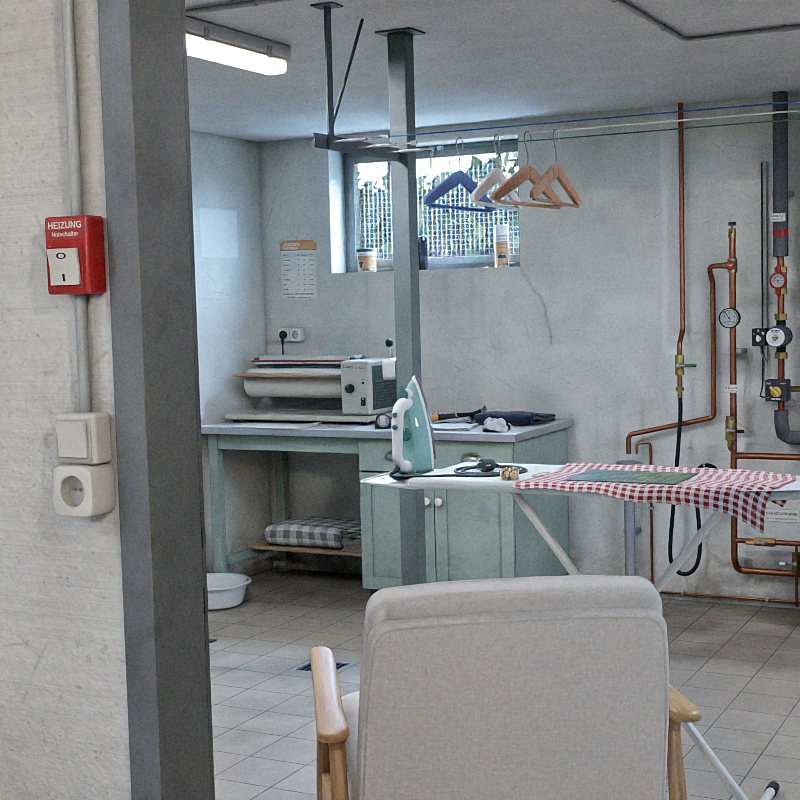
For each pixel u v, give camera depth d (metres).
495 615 2.544
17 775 1.879
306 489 6.870
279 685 4.846
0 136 1.798
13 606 1.856
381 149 3.990
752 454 5.723
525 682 2.583
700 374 5.908
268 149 6.765
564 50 4.477
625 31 4.178
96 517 1.777
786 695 4.571
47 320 1.787
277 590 6.438
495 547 5.693
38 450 1.813
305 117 5.953
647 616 2.567
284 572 6.860
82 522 1.789
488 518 5.697
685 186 5.870
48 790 1.855
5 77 1.786
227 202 6.587
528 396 6.281
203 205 6.410
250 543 6.806
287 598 6.259
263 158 6.824
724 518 5.912
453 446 5.734
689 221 5.875
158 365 1.737
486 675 2.570
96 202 1.735
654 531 6.060
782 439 5.694
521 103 5.692
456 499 5.757
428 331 6.486
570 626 2.555
